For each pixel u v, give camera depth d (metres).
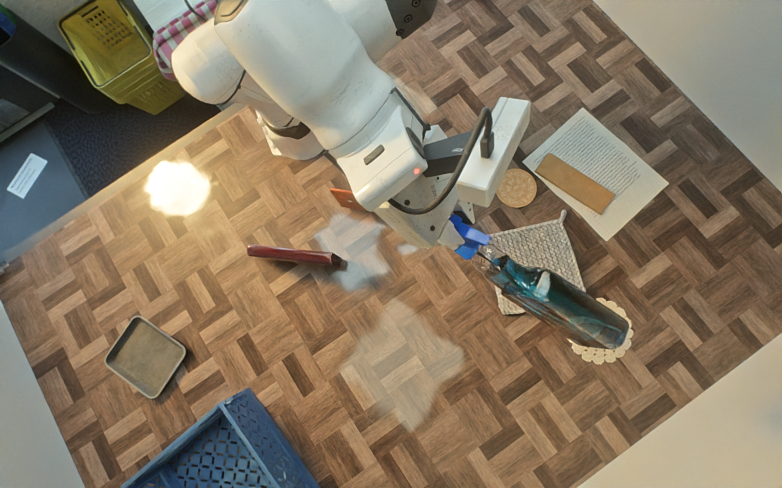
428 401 0.809
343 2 0.305
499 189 0.878
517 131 0.271
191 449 0.815
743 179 0.850
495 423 0.792
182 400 0.843
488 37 0.957
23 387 0.837
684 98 0.893
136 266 0.908
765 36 0.695
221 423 0.821
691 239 0.834
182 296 0.887
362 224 0.890
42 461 0.780
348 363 0.834
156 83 1.679
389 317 0.846
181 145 0.962
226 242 0.904
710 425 0.687
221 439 0.815
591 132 0.893
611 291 0.825
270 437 0.770
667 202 0.852
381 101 0.291
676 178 0.860
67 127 1.865
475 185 0.255
